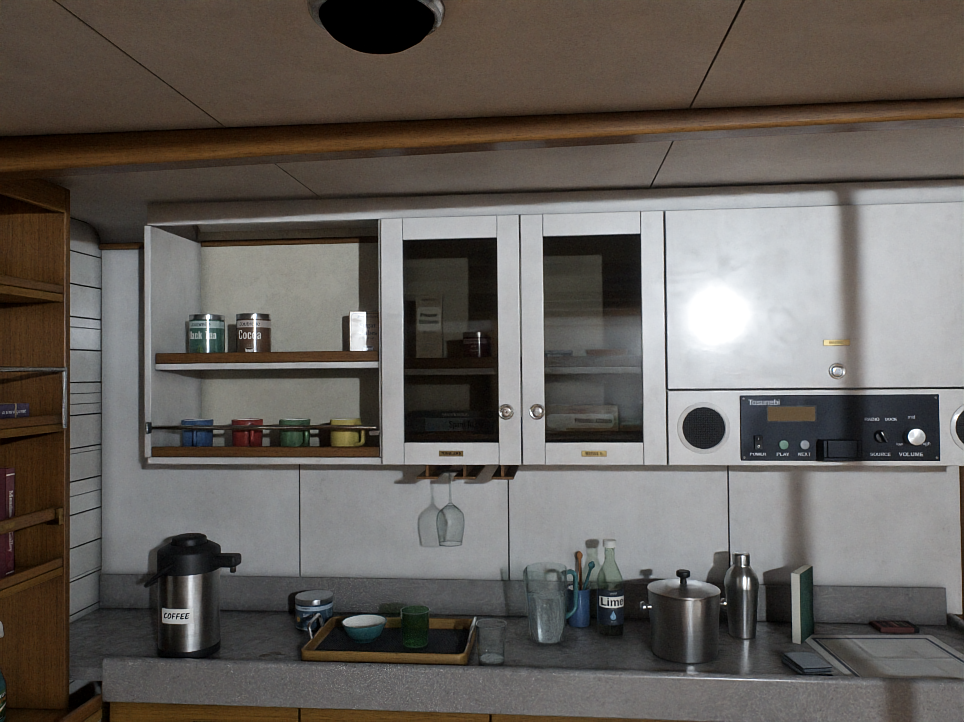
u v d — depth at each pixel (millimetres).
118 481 2346
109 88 1231
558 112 1362
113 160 1444
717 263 1876
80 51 1090
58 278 1826
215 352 2039
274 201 2005
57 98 1273
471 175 1790
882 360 1835
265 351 2071
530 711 1726
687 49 1101
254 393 2298
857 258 1845
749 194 1891
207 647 1916
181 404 2193
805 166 1739
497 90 1254
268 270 2301
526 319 1918
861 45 1094
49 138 1457
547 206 1937
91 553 2301
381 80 1207
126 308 2354
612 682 1710
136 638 2055
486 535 2237
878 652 1904
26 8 962
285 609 2273
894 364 1833
